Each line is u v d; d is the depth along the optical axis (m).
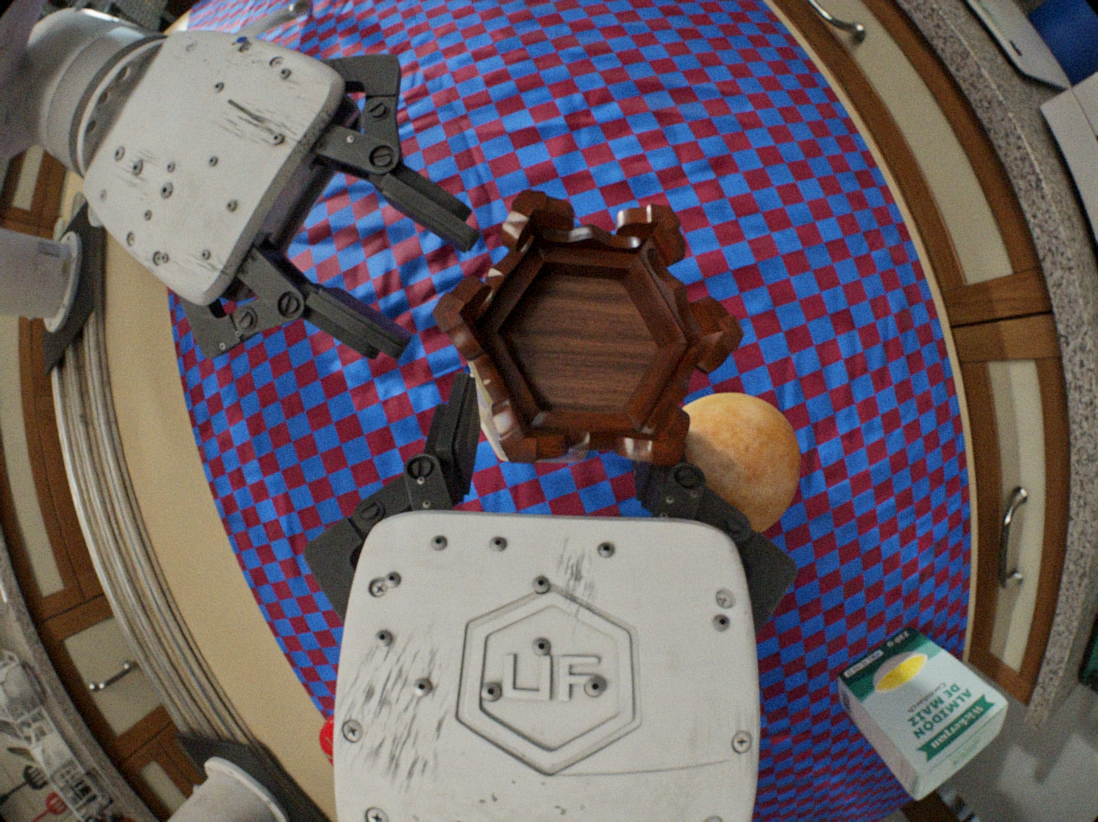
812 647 0.260
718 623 0.084
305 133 0.107
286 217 0.145
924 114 0.239
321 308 0.131
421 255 0.261
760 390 0.253
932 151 0.256
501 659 0.080
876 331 0.244
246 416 0.277
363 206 0.262
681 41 0.239
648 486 0.148
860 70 0.280
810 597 0.258
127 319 0.284
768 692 0.264
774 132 0.240
